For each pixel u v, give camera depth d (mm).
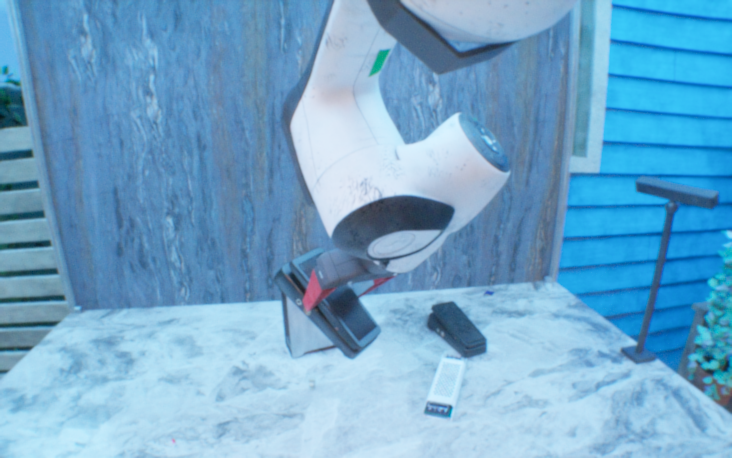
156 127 993
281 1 936
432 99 1059
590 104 1276
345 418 724
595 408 708
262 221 1107
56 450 612
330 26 288
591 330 977
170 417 714
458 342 912
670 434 623
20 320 1267
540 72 1066
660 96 1300
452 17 171
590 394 747
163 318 1083
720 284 1093
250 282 1157
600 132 1307
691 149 1389
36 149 948
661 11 1206
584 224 1419
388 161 330
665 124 1338
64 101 935
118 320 1067
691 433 619
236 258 1130
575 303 1122
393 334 1002
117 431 669
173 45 935
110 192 1027
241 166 1054
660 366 810
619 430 647
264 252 1135
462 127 348
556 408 719
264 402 765
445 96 1060
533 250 1238
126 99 959
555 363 856
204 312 1119
